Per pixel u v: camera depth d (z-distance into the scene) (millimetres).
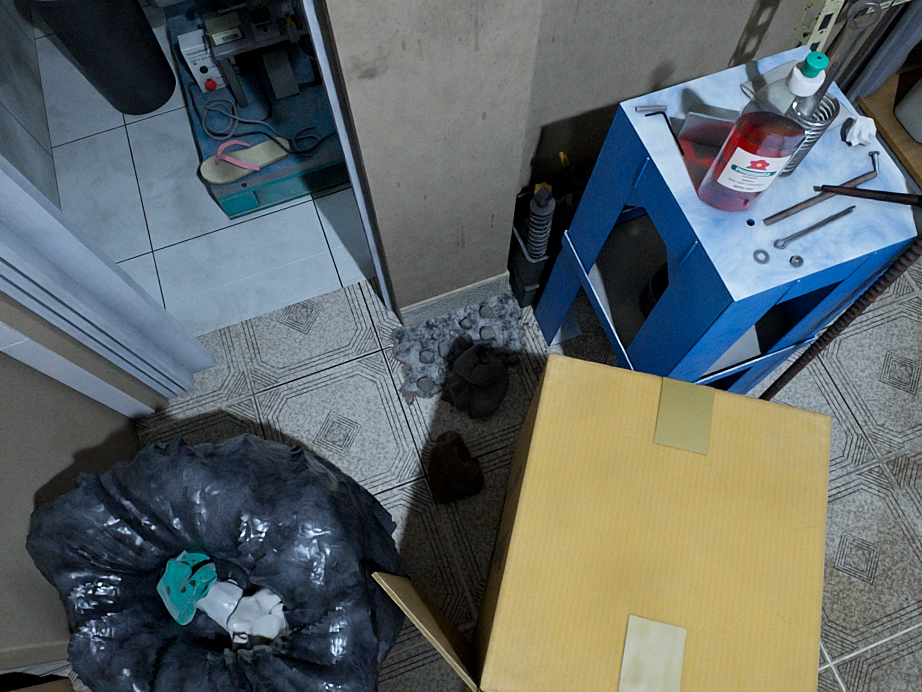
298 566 878
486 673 763
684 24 1148
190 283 1679
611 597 788
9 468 1005
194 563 966
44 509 868
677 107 875
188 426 1543
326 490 941
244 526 861
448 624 1213
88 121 1879
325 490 939
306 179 1763
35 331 1092
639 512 823
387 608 1055
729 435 854
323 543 886
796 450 844
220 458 937
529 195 1454
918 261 1639
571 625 779
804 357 1093
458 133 1013
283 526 875
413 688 1330
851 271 838
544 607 787
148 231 1740
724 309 799
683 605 782
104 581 893
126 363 1320
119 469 906
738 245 798
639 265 1221
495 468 1486
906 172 1488
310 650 848
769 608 778
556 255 1393
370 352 1596
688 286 864
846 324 975
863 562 1389
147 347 1335
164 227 1742
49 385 1210
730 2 1136
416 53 835
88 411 1328
